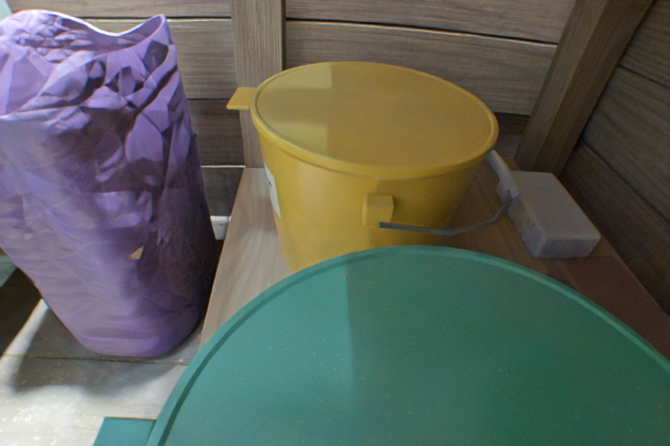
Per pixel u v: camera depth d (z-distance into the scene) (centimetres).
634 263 50.7
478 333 17.5
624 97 52.7
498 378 15.7
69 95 29.0
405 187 29.8
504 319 18.2
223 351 16.0
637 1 46.6
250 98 36.8
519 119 68.7
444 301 18.9
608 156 56.2
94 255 38.5
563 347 17.0
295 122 32.8
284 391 14.8
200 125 67.1
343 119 33.8
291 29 56.4
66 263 40.8
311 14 55.0
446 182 30.9
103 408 49.1
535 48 59.3
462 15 55.6
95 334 49.7
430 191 30.9
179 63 58.9
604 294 40.0
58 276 41.3
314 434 13.6
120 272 41.6
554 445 13.5
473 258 21.3
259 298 18.1
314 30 56.7
